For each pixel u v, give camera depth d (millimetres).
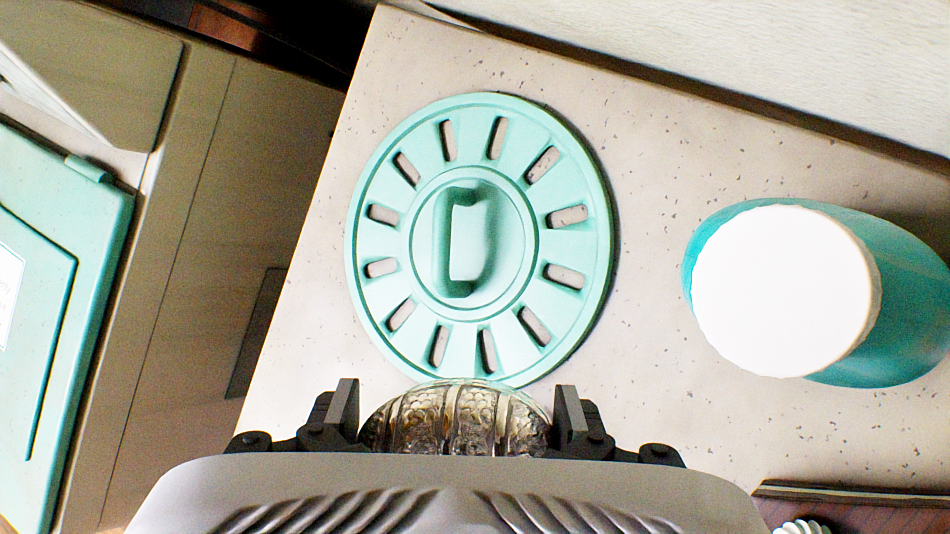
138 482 737
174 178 639
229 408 805
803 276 212
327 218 591
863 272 205
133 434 710
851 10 240
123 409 686
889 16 230
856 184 420
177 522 102
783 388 434
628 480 112
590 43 501
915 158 470
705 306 224
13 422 669
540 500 107
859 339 219
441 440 269
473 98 526
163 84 605
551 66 508
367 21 959
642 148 477
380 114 571
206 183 671
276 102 701
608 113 488
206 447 798
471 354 523
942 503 365
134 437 712
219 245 710
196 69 617
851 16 246
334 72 1567
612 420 480
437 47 550
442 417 271
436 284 497
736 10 294
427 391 278
